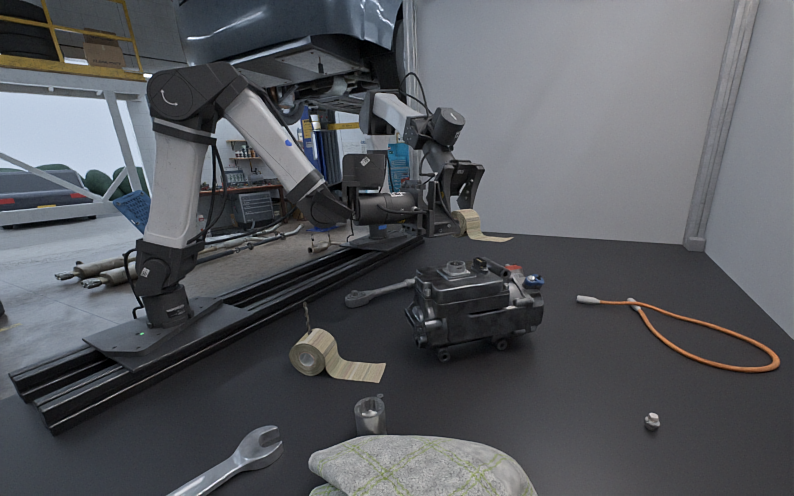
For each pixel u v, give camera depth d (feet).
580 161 3.697
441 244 3.955
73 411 1.373
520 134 3.933
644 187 3.469
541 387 1.452
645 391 1.395
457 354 1.728
